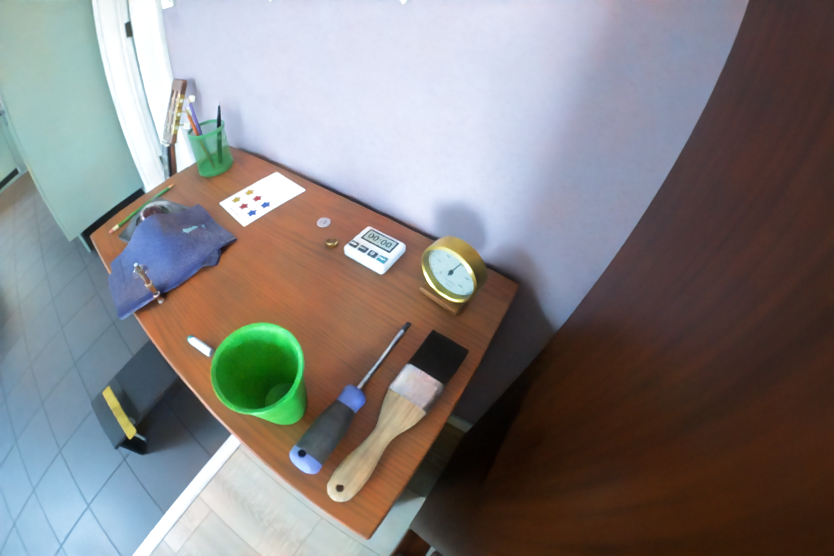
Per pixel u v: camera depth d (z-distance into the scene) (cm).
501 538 18.8
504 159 38.6
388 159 48.0
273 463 27.3
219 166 55.9
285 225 49.5
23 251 111.7
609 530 9.5
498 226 45.8
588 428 18.0
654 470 9.5
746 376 7.3
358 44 36.8
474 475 42.8
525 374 53.3
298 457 25.7
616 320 23.7
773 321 6.9
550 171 36.4
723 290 10.8
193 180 55.0
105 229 43.2
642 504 8.8
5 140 124.6
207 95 60.8
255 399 28.7
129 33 84.0
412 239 50.9
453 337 40.4
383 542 77.3
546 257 44.8
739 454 5.8
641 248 25.2
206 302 38.0
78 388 80.4
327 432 28.0
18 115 52.5
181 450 81.7
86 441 68.9
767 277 7.9
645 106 25.8
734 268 10.4
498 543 18.6
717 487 5.9
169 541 59.5
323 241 48.2
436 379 34.8
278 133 56.9
